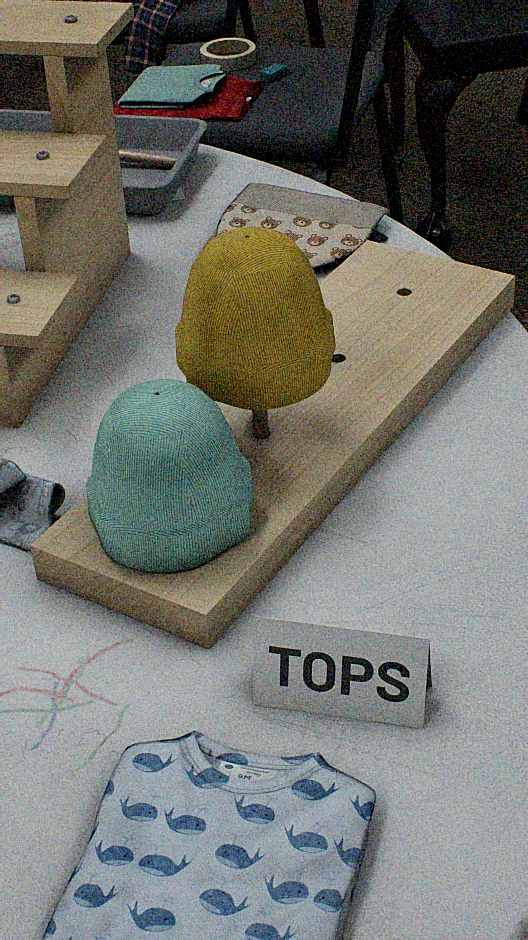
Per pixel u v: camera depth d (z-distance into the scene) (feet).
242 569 3.204
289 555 3.375
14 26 4.007
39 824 2.792
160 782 2.773
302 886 2.563
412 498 3.541
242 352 3.271
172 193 4.897
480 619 3.185
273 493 3.418
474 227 9.724
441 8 8.980
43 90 12.075
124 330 4.250
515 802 2.772
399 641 2.882
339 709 2.968
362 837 2.652
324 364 3.366
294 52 8.415
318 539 3.435
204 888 2.571
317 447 3.555
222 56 8.210
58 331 4.084
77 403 3.955
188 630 3.158
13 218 4.874
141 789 2.762
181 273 4.506
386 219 4.722
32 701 3.058
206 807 2.718
